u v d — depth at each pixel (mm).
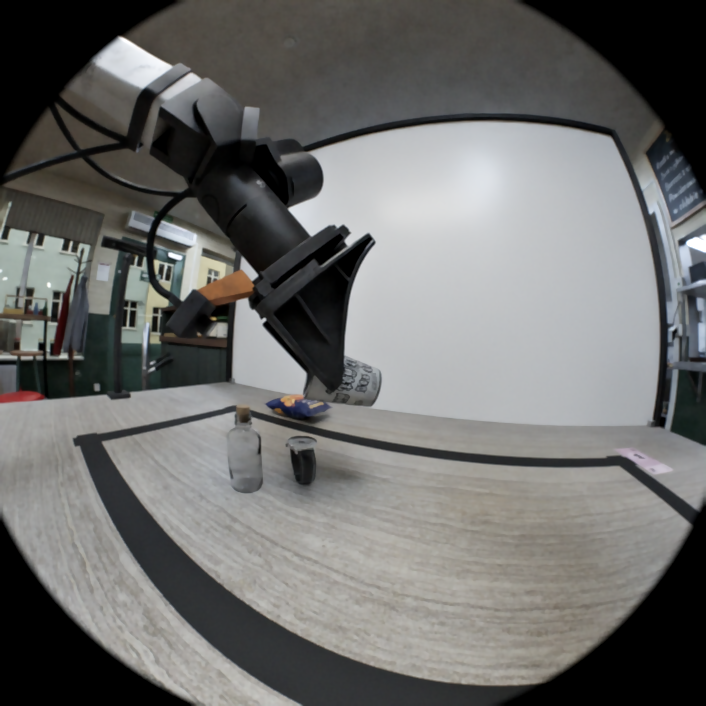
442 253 586
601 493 172
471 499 229
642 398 343
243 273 172
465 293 564
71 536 77
